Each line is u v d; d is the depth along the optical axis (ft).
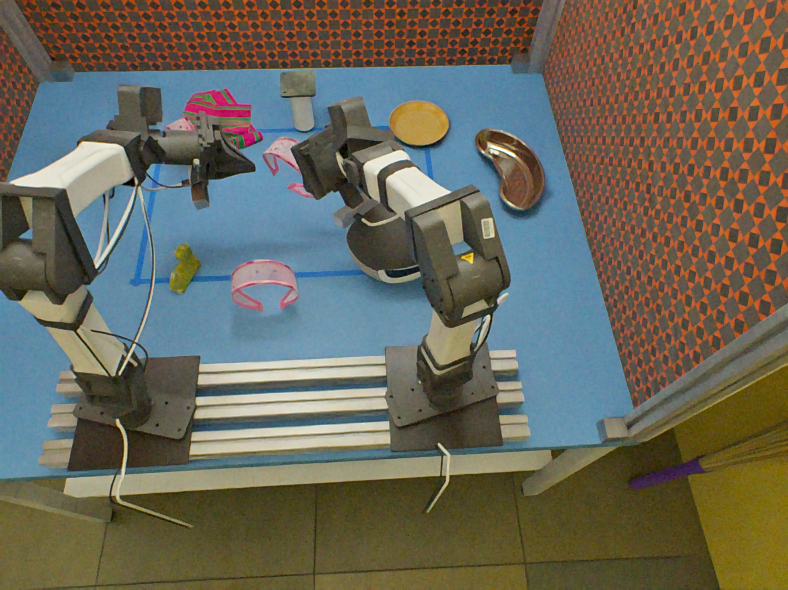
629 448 5.676
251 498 5.341
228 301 3.659
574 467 4.124
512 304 3.709
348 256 3.853
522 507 5.373
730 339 2.468
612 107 3.508
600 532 5.286
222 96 4.549
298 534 5.201
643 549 5.227
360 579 5.038
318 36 4.483
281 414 3.180
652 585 5.085
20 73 4.316
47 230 2.044
